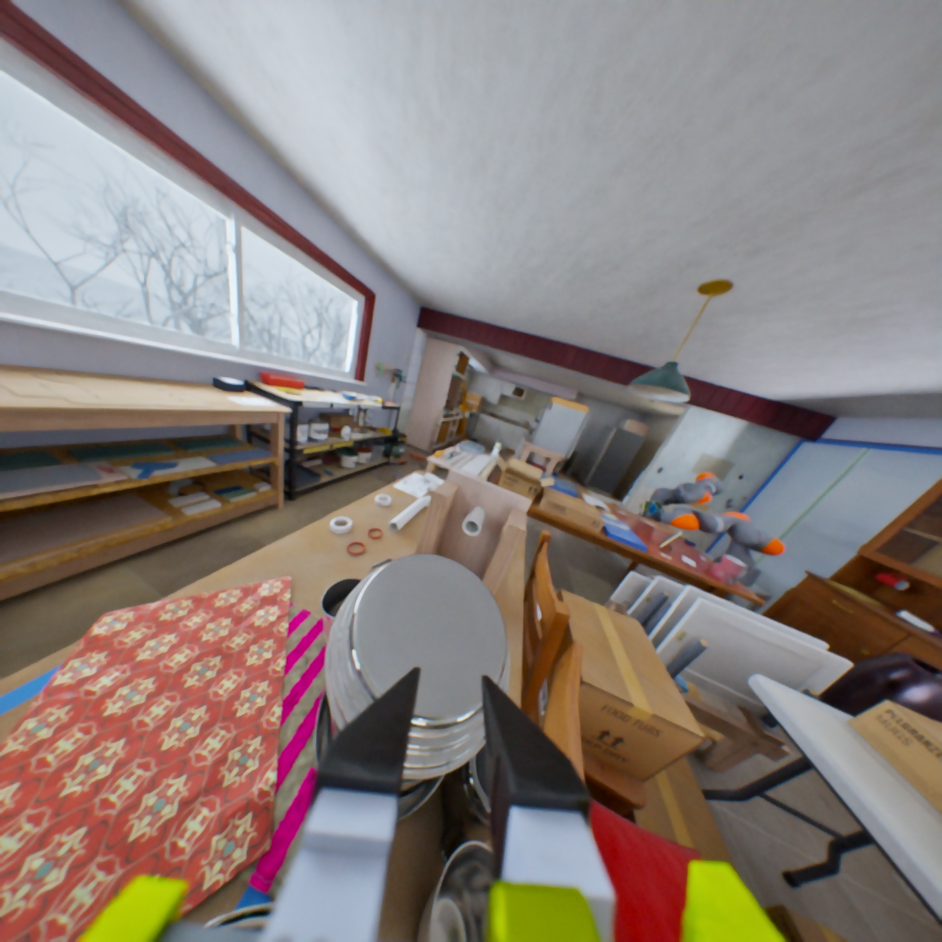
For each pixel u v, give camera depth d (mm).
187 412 1063
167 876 177
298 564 484
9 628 763
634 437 5129
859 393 1767
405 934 186
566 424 3212
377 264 2373
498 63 692
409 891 204
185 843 190
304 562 493
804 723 612
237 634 337
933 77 484
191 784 216
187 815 202
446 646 190
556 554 2379
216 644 319
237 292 1500
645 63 602
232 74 960
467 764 229
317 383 2260
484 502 541
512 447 6907
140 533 1067
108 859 176
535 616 663
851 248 854
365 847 53
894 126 562
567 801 63
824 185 713
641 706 536
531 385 6269
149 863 179
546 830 59
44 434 1021
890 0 427
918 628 1351
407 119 931
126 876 173
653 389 1590
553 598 557
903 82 502
